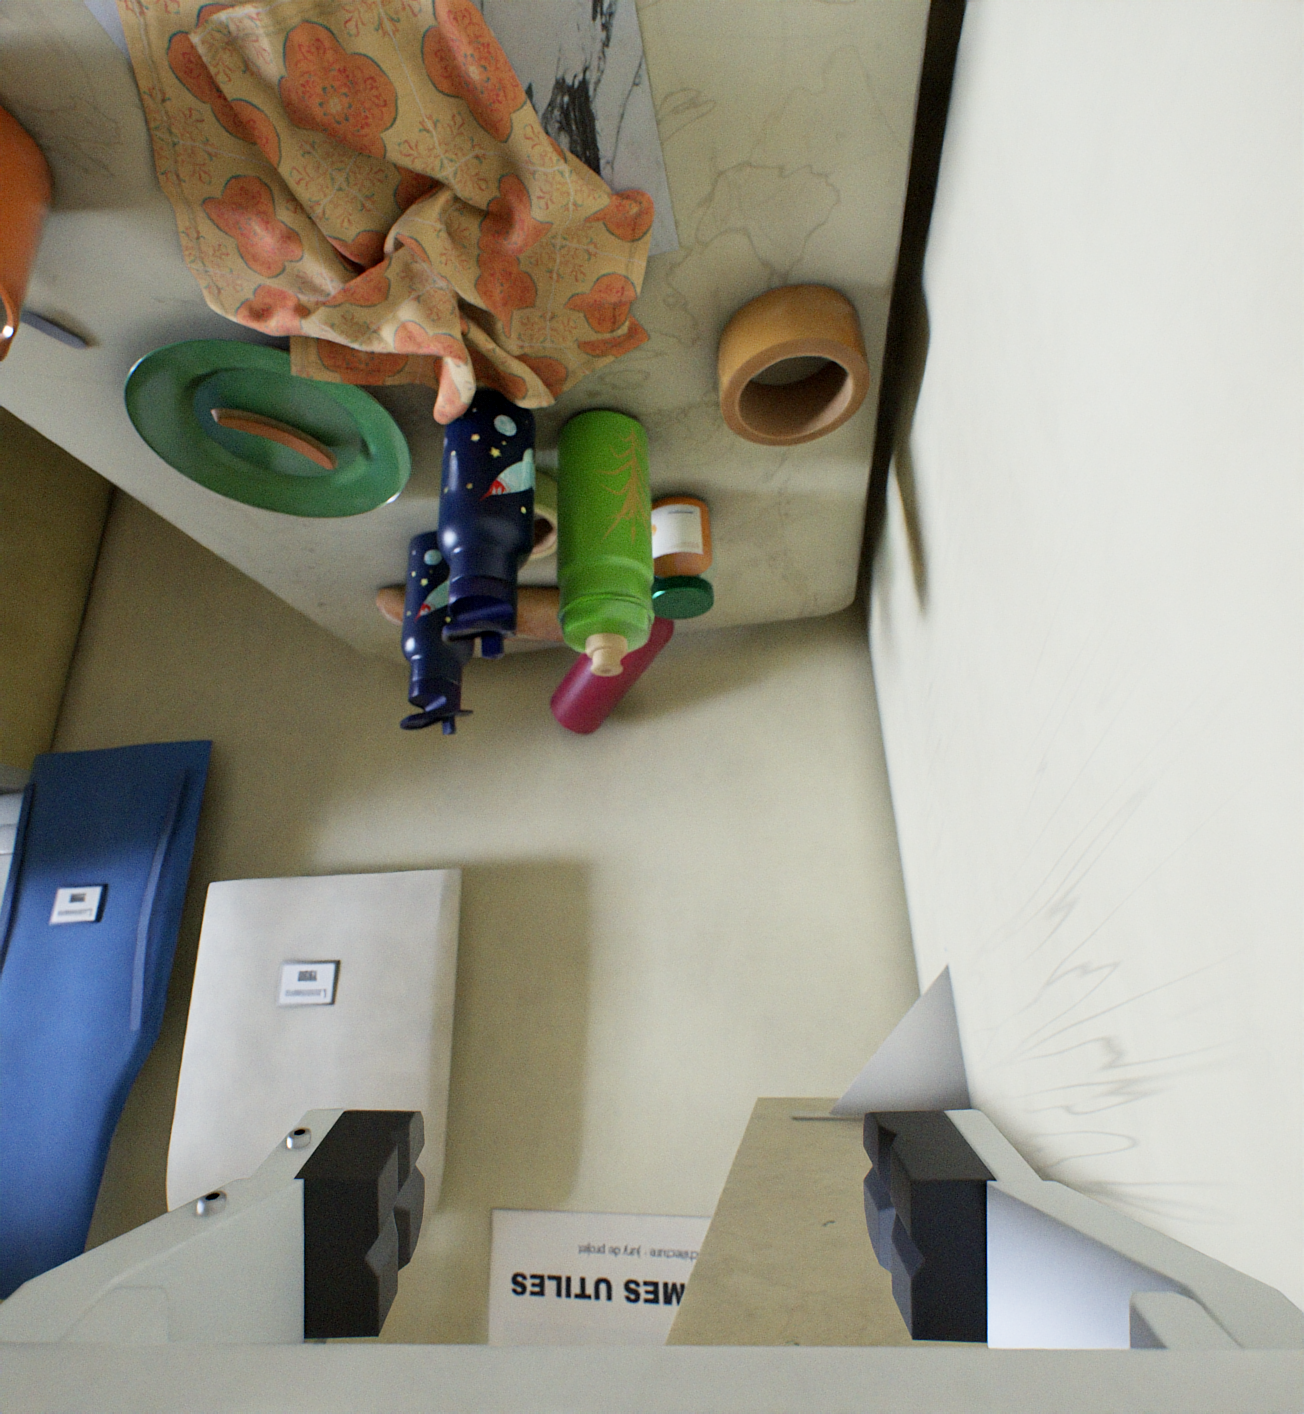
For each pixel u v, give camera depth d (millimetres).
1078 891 310
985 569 397
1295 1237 187
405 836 984
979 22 323
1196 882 217
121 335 492
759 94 366
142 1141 930
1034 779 352
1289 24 149
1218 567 191
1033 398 305
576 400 560
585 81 357
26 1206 868
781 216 426
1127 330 224
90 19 330
